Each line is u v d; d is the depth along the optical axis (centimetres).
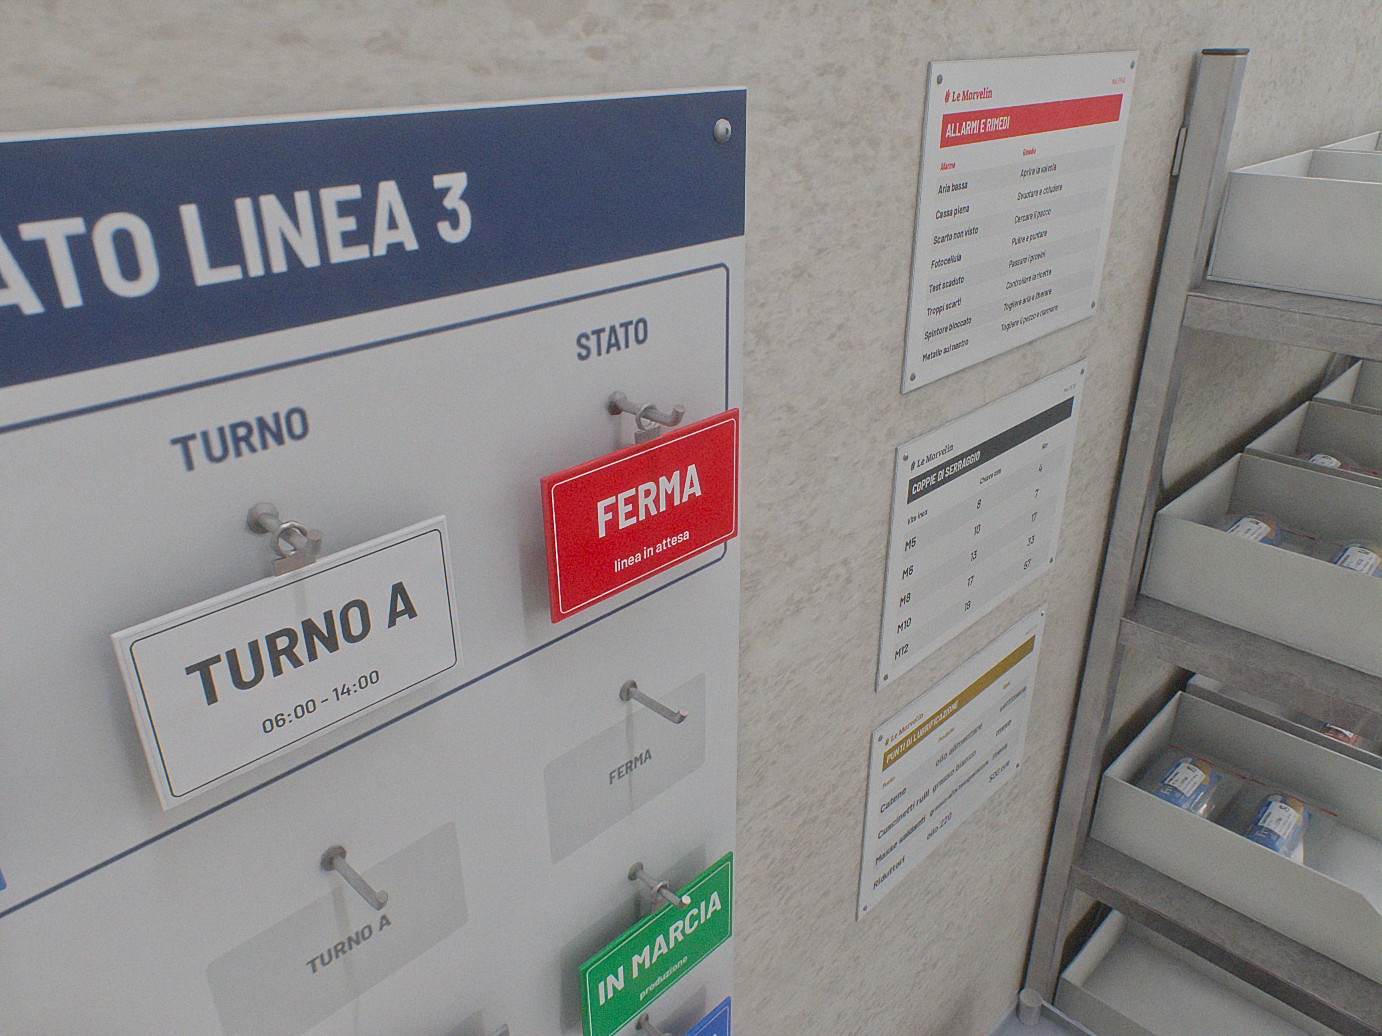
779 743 74.3
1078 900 147.7
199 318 35.3
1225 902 119.8
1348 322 87.1
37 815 36.5
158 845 40.2
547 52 43.4
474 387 44.4
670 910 63.8
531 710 53.0
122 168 32.3
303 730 40.6
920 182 65.4
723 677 64.5
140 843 39.7
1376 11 122.2
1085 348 91.7
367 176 38.1
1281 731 132.9
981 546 88.0
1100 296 90.6
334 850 46.3
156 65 33.2
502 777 52.9
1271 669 101.6
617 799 60.5
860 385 67.8
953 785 99.8
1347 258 91.0
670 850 66.1
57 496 33.8
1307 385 152.5
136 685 35.2
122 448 34.8
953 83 64.6
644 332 50.6
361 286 39.2
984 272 74.4
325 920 47.4
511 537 48.5
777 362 60.8
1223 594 108.5
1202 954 116.9
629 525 50.5
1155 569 113.0
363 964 49.9
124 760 38.2
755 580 66.0
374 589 41.0
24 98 31.0
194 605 36.0
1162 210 94.6
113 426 34.4
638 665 58.1
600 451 50.9
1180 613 111.3
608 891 62.6
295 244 36.9
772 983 85.2
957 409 78.2
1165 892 121.7
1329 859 125.7
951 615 87.9
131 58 32.7
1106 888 123.4
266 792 43.0
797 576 69.3
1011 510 90.2
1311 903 112.4
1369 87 129.4
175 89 33.8
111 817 38.5
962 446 80.1
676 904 61.3
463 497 45.7
